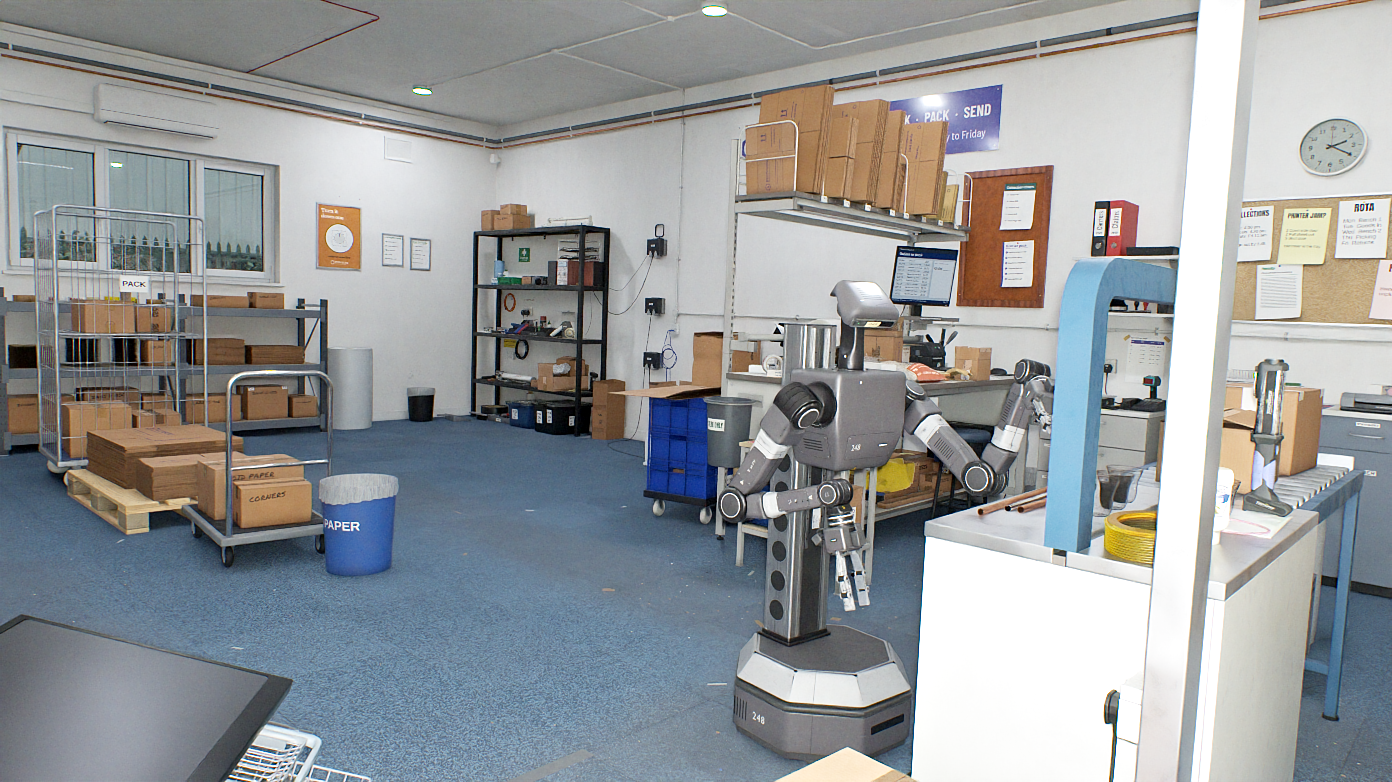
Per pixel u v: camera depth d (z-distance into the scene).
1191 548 1.329
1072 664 1.612
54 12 6.289
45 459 6.271
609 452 7.532
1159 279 1.814
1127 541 1.560
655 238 8.075
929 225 5.320
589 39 6.439
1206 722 1.465
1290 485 2.411
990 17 5.655
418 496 5.538
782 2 5.529
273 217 8.184
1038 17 5.620
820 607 2.639
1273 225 4.798
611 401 8.251
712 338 6.991
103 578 3.728
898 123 4.854
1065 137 5.545
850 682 2.361
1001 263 5.846
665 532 4.872
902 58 6.299
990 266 5.898
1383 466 4.104
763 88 7.162
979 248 5.946
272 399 7.781
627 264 8.344
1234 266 1.341
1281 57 4.755
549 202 9.117
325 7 5.956
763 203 4.457
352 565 3.877
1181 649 1.344
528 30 6.284
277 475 4.301
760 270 7.253
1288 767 2.053
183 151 7.510
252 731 1.303
